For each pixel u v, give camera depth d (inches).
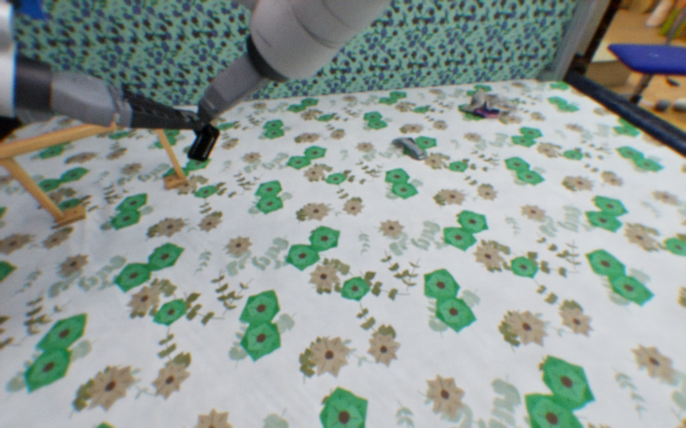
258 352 18.79
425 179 30.25
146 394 17.29
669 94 105.45
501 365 17.95
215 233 25.81
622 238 24.44
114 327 20.14
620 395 16.73
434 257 23.55
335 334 19.48
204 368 18.21
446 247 24.20
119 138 37.10
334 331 19.62
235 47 38.54
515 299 20.91
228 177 31.19
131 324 20.26
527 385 17.18
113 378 17.93
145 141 36.48
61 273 23.28
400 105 41.54
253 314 20.57
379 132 36.71
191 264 23.60
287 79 12.18
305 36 9.61
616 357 18.12
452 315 20.20
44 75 12.70
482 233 25.14
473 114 39.31
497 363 18.03
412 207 27.49
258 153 34.14
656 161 31.45
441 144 34.58
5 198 29.65
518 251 23.77
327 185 29.94
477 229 25.46
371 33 39.43
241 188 29.91
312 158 33.22
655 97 104.11
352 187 29.64
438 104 41.49
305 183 30.23
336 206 27.81
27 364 18.60
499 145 34.17
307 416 16.37
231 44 38.25
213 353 18.81
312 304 20.99
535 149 33.46
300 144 35.24
